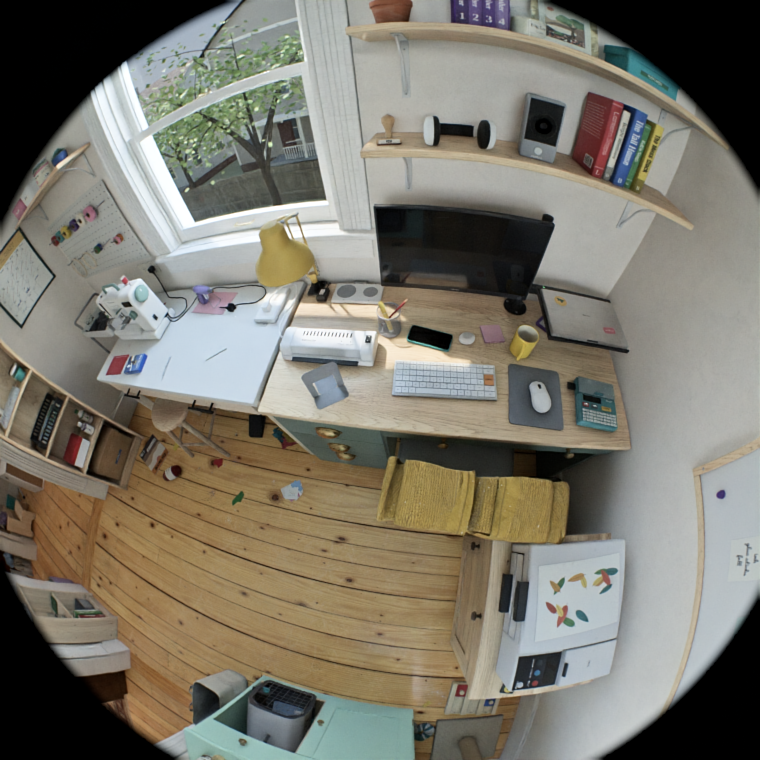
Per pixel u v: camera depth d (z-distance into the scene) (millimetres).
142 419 1732
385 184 744
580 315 800
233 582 1217
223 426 1670
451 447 1070
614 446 734
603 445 740
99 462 1252
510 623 592
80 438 1114
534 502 533
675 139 307
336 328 1010
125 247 938
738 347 325
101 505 1393
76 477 1182
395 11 206
